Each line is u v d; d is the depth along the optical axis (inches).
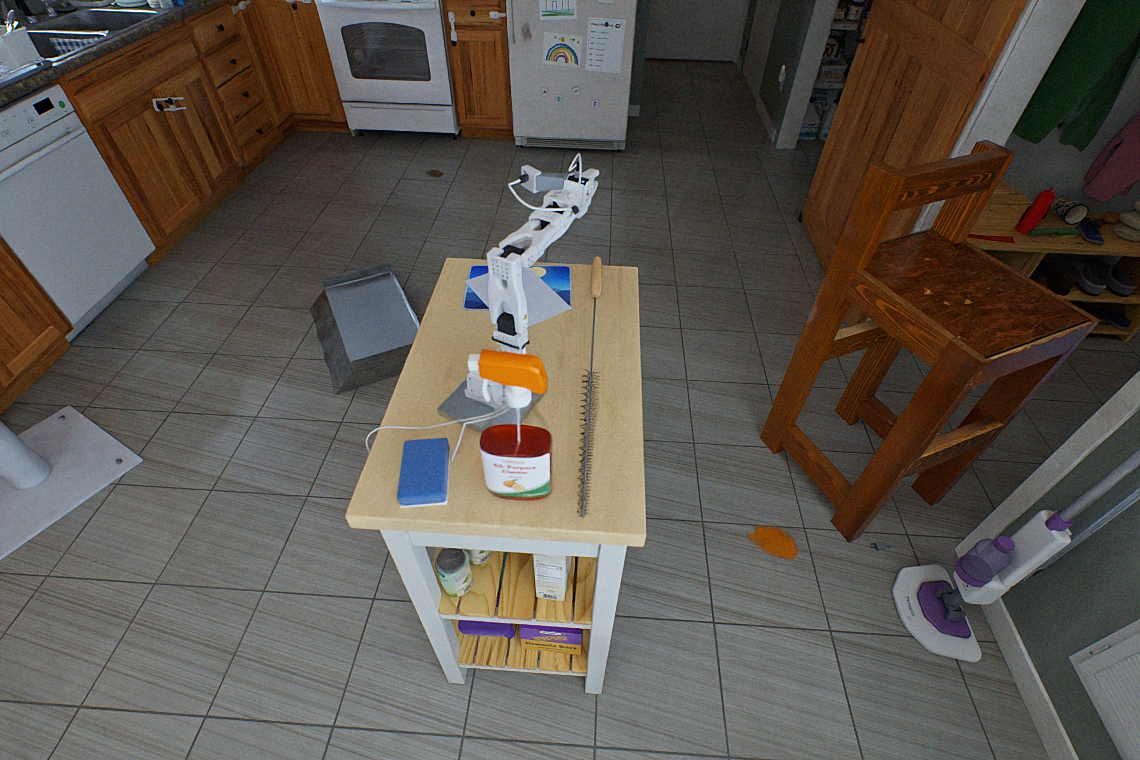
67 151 89.02
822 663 61.15
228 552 69.18
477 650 55.54
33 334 84.83
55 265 88.11
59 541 69.86
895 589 66.26
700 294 107.79
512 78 137.41
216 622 63.27
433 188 136.27
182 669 59.77
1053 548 51.02
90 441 80.22
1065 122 81.30
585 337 44.19
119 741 55.10
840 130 109.99
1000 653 62.17
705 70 202.06
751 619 64.39
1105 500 51.31
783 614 64.85
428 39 136.03
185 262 112.70
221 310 102.21
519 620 46.52
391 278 103.79
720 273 112.85
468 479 34.66
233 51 125.86
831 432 84.14
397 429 37.36
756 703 58.30
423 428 37.23
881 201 53.47
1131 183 87.05
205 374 90.67
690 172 144.45
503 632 54.52
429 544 37.87
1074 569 54.13
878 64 95.99
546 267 50.73
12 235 81.40
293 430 82.83
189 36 112.52
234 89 126.92
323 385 89.37
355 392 88.50
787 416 75.71
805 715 57.59
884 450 61.61
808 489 76.94
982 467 80.01
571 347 43.34
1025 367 53.58
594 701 58.21
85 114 91.59
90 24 110.05
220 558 68.61
